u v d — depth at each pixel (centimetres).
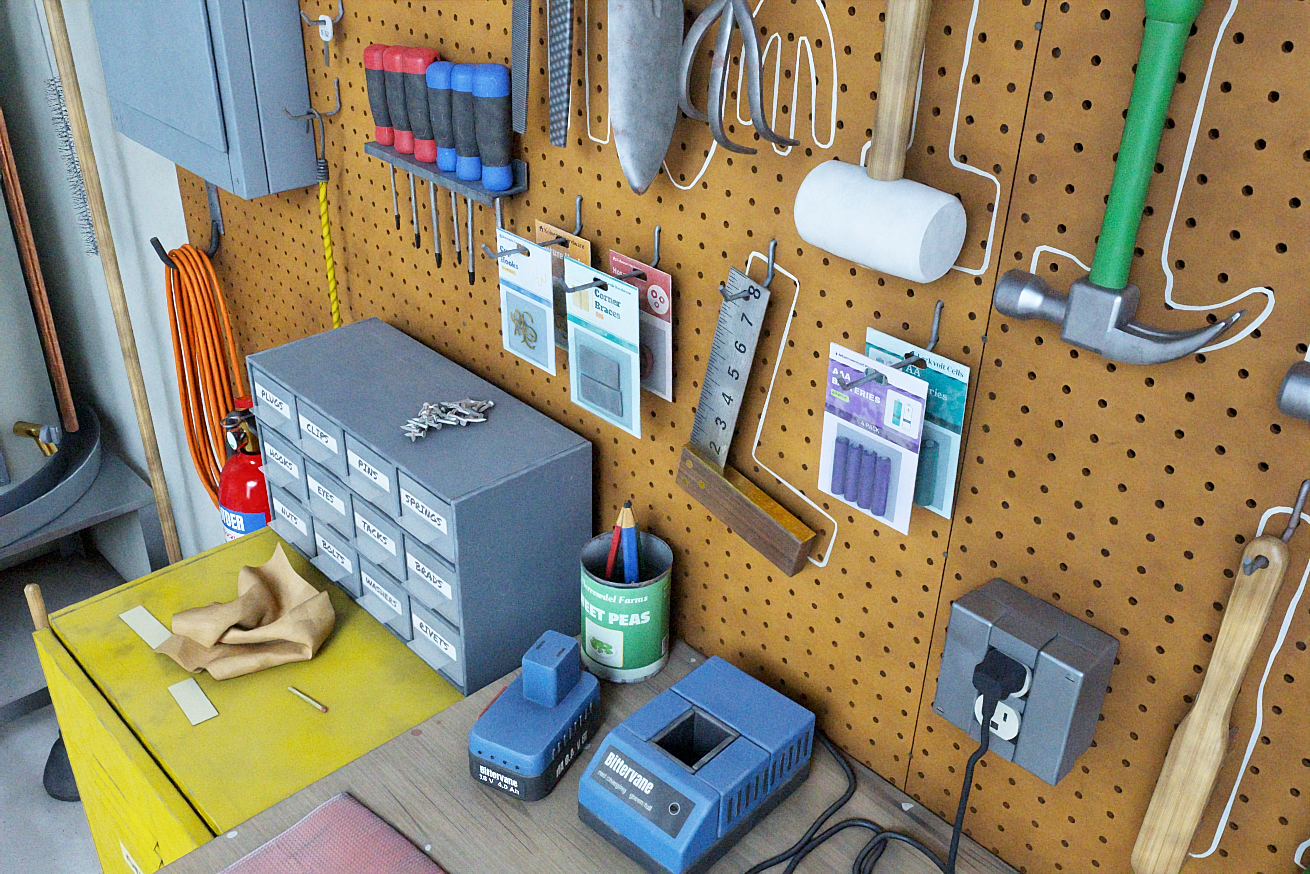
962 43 75.2
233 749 109.6
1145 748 82.7
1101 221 72.4
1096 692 81.7
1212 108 65.6
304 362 127.4
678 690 100.8
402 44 120.3
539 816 98.6
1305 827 75.8
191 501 217.1
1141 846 79.0
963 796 86.6
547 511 113.9
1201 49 65.0
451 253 126.4
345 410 118.7
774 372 97.0
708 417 100.3
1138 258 71.5
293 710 114.2
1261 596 68.5
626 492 117.6
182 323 175.2
